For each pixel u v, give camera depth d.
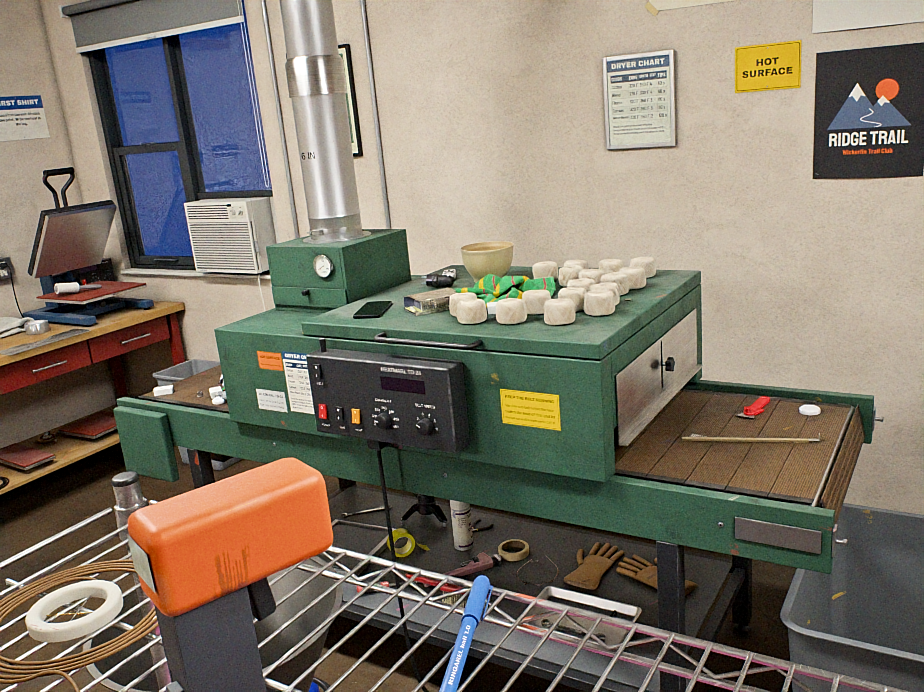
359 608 2.490
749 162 2.700
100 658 0.573
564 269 2.307
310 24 2.314
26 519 3.828
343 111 2.420
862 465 2.790
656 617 2.308
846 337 2.699
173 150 4.148
